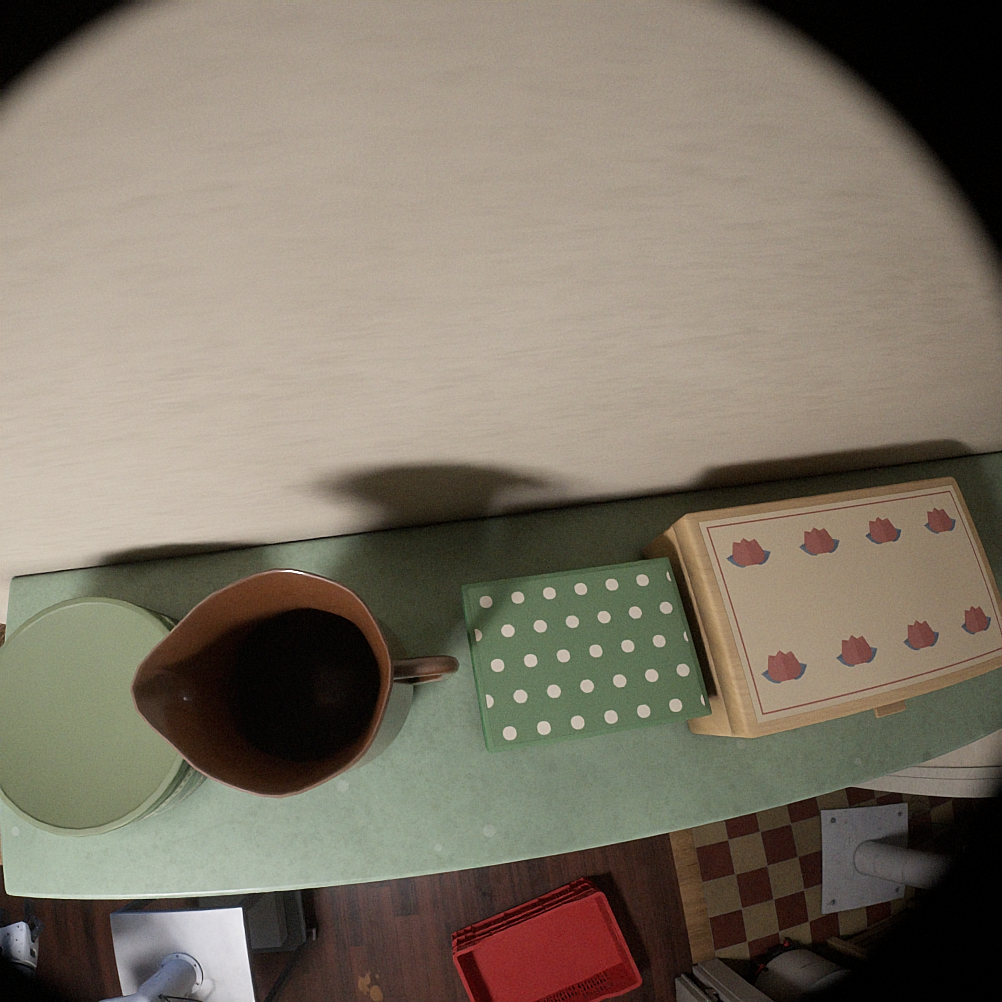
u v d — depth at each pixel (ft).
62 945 6.294
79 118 0.451
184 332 0.772
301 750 1.405
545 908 6.586
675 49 0.465
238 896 5.783
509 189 0.619
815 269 0.801
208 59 0.429
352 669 1.549
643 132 0.559
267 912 5.728
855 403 1.293
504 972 6.304
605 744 1.494
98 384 0.848
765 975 5.902
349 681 1.537
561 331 0.895
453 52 0.459
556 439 1.281
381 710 0.910
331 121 0.511
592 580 1.389
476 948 6.415
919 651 1.254
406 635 1.602
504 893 6.698
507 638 1.337
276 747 1.345
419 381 0.979
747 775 1.457
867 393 1.246
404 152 0.556
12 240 0.563
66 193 0.526
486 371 0.977
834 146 0.578
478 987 6.238
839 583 1.320
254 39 0.420
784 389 1.181
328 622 1.521
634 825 1.417
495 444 1.262
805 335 0.980
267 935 5.637
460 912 6.616
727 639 1.274
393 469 1.316
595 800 1.442
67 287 0.650
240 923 4.384
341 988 6.262
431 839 1.409
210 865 1.377
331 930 6.525
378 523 1.672
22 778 1.219
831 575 1.327
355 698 1.521
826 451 1.598
